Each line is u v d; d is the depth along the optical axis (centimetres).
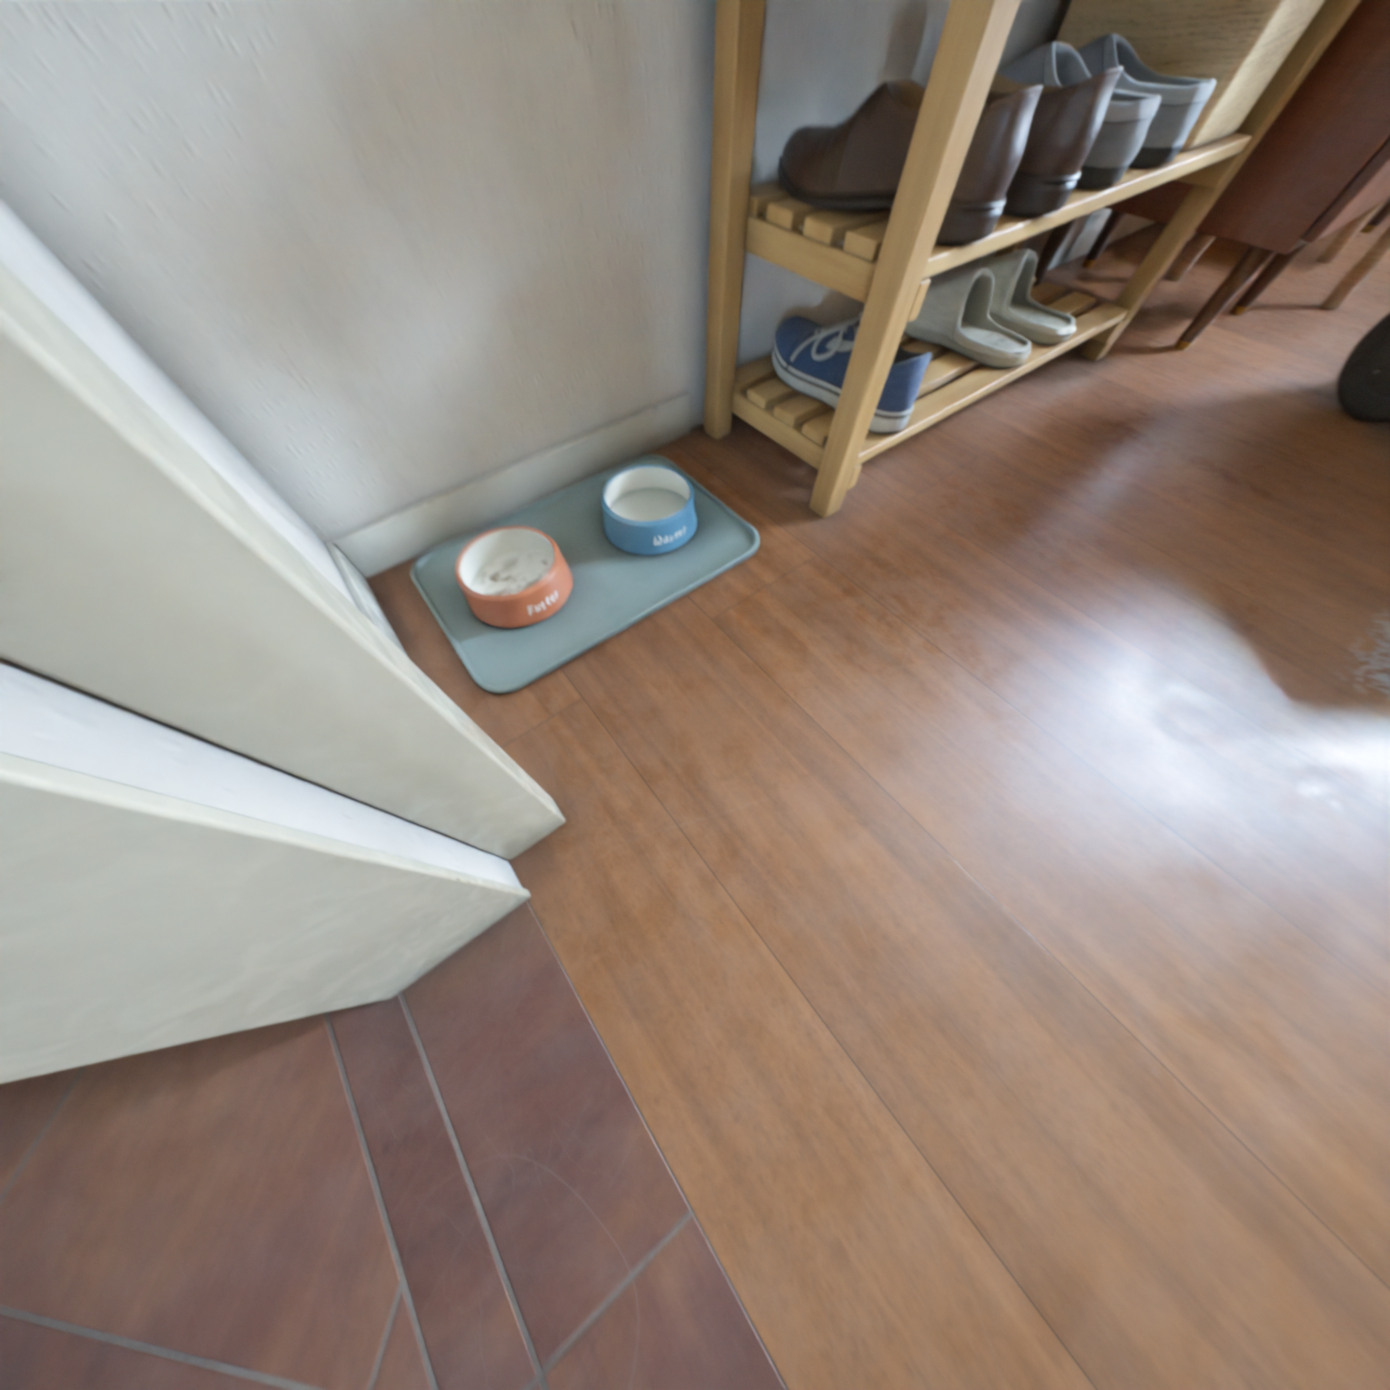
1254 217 67.7
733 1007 33.8
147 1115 31.2
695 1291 26.9
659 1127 30.5
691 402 67.9
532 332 48.9
